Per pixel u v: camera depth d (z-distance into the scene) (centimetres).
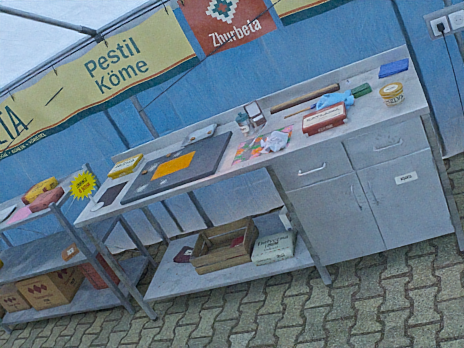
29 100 326.4
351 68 251.5
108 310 338.5
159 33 282.8
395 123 196.3
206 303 293.7
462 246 224.2
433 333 196.9
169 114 322.2
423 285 223.3
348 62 279.9
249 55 290.0
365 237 231.3
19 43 273.1
